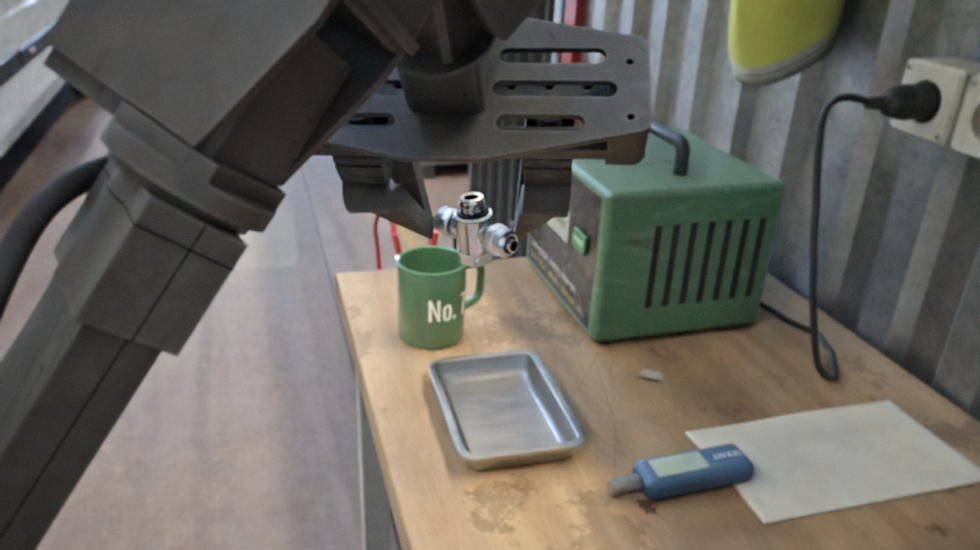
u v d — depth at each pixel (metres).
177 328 0.194
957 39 0.792
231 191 0.193
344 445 2.148
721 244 0.883
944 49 0.808
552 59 1.979
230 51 0.181
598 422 0.772
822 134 0.739
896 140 0.902
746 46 0.919
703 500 0.676
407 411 0.776
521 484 0.685
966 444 0.764
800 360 0.896
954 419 0.802
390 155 0.283
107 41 0.191
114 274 0.180
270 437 2.167
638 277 0.870
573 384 0.832
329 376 2.454
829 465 0.722
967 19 0.779
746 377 0.858
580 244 0.885
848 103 0.945
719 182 0.864
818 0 0.888
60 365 0.184
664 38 1.348
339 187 4.052
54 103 5.368
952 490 0.701
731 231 0.879
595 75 0.290
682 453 0.697
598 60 1.605
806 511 0.666
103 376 0.191
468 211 0.369
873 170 0.940
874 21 0.894
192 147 0.184
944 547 0.637
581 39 0.297
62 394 0.187
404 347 0.887
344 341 2.651
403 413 0.773
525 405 0.788
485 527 0.636
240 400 2.319
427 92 0.277
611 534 0.635
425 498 0.664
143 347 0.194
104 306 0.182
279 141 0.203
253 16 0.180
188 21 0.185
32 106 3.687
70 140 4.607
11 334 2.605
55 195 0.204
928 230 0.856
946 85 0.737
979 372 0.803
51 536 1.806
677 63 1.346
